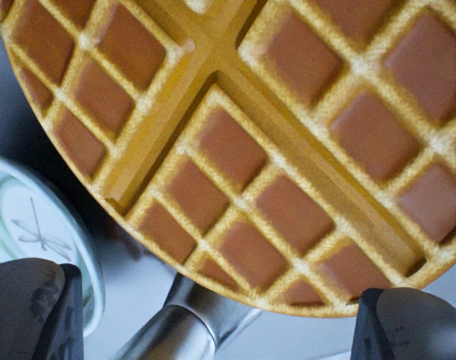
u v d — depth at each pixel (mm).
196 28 220
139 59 235
